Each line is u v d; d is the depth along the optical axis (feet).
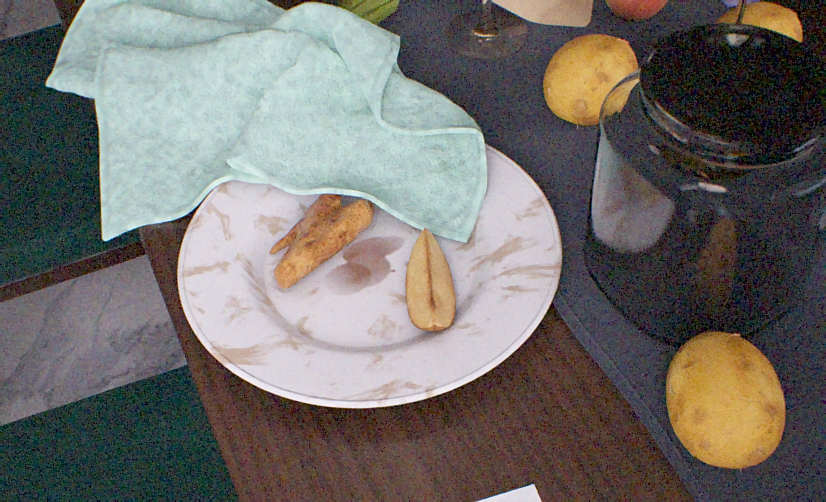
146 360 5.457
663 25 2.950
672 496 2.049
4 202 3.992
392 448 2.154
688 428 1.968
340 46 2.681
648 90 1.956
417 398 2.129
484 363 2.174
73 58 3.007
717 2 3.001
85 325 5.626
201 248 2.425
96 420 3.348
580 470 2.097
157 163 2.702
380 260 2.428
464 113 2.594
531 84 2.822
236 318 2.301
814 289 2.339
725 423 1.918
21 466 3.257
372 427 2.187
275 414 2.221
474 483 2.093
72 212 3.934
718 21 2.676
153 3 3.143
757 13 2.624
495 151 2.553
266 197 2.532
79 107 4.313
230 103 2.719
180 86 2.771
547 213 2.423
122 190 2.653
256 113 2.556
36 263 3.915
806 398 2.165
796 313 2.301
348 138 2.608
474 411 2.197
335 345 2.283
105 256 4.135
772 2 2.998
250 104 2.703
